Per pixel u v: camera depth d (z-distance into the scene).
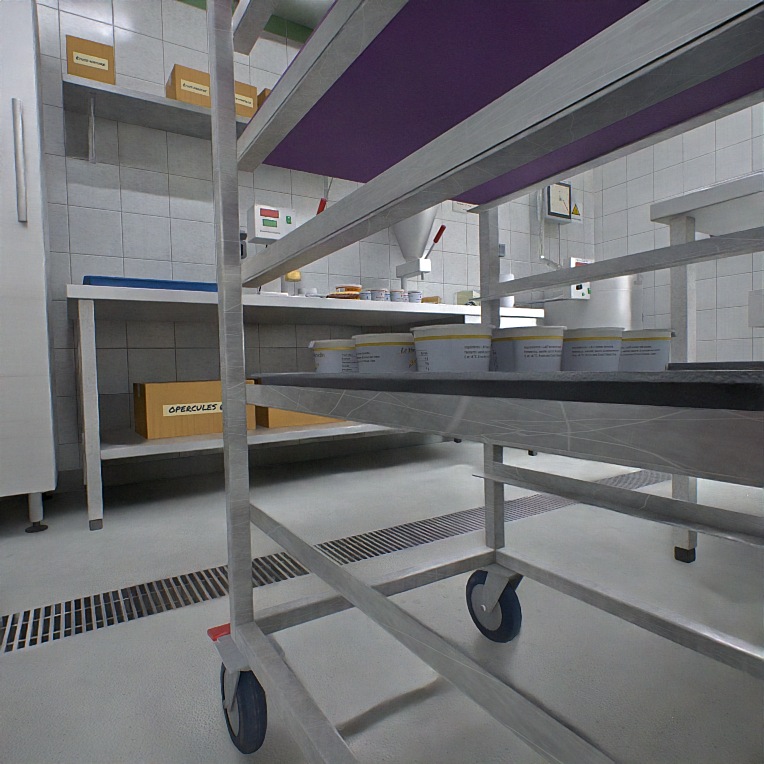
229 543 0.634
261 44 2.533
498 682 0.267
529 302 3.200
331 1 2.477
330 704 0.732
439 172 0.292
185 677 0.806
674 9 0.178
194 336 2.380
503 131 0.249
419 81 0.461
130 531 1.557
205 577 1.196
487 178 0.291
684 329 1.178
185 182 2.350
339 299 1.978
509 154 0.259
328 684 0.778
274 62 2.569
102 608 1.052
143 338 2.264
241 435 0.629
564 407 0.225
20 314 1.473
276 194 2.584
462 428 0.284
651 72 0.188
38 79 1.654
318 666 0.826
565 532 1.440
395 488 2.011
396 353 0.467
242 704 0.608
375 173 0.678
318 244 0.437
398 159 0.635
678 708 0.704
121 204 2.211
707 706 0.706
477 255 3.314
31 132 1.481
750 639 0.871
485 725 0.681
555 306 3.204
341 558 1.298
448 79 0.459
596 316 3.034
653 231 3.556
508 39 0.405
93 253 2.157
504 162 0.269
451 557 0.831
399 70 0.443
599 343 0.472
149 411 1.799
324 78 0.447
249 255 2.514
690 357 1.181
